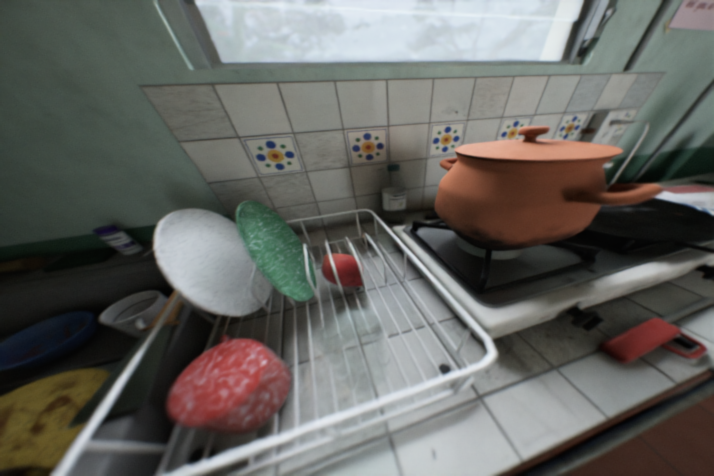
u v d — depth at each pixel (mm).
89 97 346
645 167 898
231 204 515
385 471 191
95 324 397
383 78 442
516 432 209
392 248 515
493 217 264
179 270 245
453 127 546
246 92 389
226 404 171
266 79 392
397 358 280
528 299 282
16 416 285
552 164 218
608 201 201
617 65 571
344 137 489
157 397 225
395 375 262
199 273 272
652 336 270
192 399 176
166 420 227
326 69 406
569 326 306
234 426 185
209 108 390
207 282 277
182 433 223
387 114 483
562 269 318
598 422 212
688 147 914
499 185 249
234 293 312
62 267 426
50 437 262
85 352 378
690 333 286
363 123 480
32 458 246
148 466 198
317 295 346
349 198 597
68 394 303
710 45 612
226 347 216
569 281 305
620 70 583
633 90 629
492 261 356
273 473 194
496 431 211
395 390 247
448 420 220
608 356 267
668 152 894
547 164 219
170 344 265
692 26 556
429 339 301
